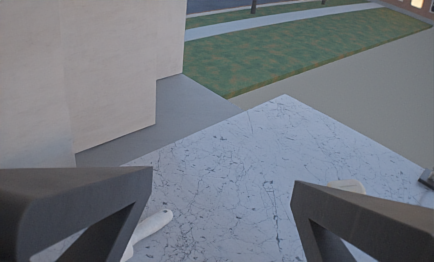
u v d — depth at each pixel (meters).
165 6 2.524
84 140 1.972
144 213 0.665
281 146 0.886
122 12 1.762
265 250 0.618
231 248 0.617
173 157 0.813
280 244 0.632
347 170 0.829
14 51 0.687
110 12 1.716
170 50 2.753
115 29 1.783
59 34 0.742
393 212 0.070
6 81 0.704
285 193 0.747
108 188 0.084
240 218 0.678
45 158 0.861
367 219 0.073
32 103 0.771
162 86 2.737
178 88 2.732
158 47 2.661
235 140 0.890
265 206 0.710
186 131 2.271
